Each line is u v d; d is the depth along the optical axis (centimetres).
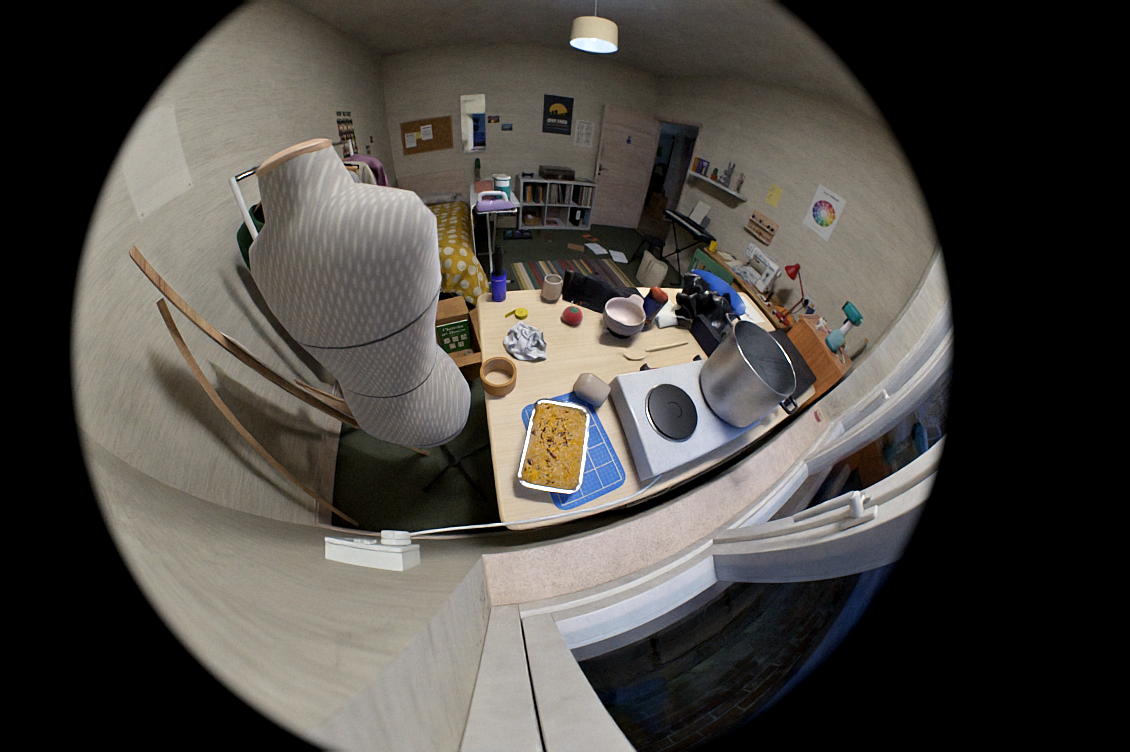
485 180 222.0
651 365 67.9
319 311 25.1
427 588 16.8
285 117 55.5
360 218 20.5
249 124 35.3
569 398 60.8
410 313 32.3
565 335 74.8
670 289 95.2
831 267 74.1
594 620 23.7
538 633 21.0
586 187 289.4
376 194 22.4
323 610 6.9
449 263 182.2
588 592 32.7
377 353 33.6
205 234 36.7
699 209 209.2
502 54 151.5
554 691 7.6
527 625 24.3
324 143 16.5
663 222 425.8
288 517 68.7
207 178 27.9
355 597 10.9
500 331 75.3
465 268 189.4
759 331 45.4
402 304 30.0
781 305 131.4
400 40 97.5
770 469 45.6
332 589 11.2
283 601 5.7
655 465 42.1
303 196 17.5
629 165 277.4
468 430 146.2
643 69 153.0
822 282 86.5
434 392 49.8
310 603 7.2
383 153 210.5
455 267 183.6
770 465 46.5
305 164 15.6
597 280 79.5
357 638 5.2
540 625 23.7
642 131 230.4
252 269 22.3
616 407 57.5
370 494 114.7
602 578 36.1
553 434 49.7
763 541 19.6
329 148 17.8
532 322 78.0
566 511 43.5
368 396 44.3
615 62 154.5
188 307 20.9
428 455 133.5
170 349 26.7
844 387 42.0
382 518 106.6
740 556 21.1
